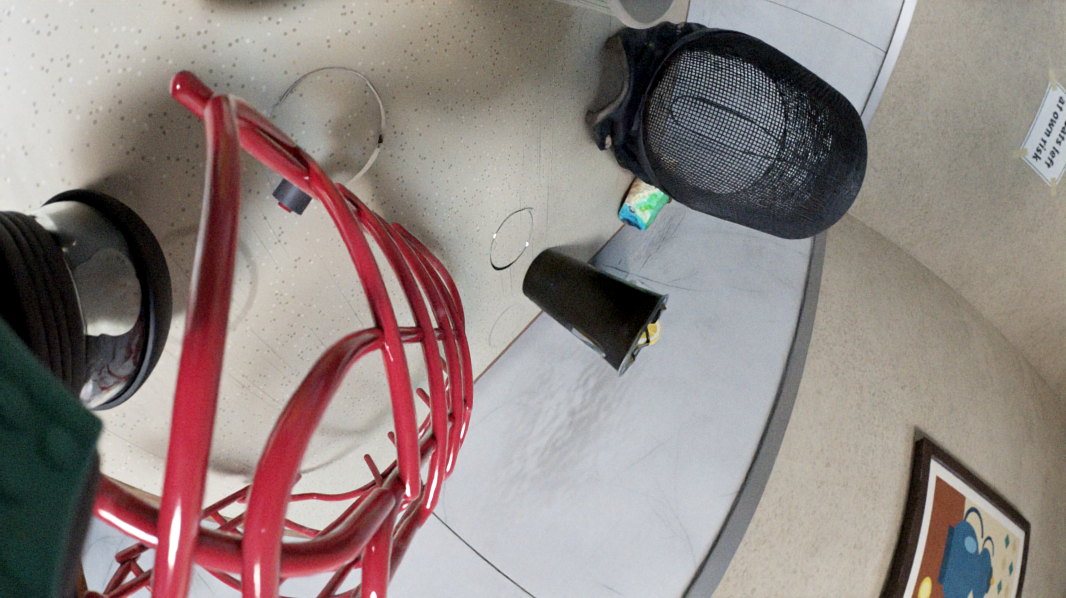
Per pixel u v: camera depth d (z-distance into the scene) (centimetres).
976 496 23.4
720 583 27.6
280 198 9.6
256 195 12.4
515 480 36.0
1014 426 28.8
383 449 31.5
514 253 33.9
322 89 12.4
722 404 41.0
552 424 40.1
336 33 11.3
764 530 30.7
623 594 28.0
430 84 16.9
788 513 31.5
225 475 16.1
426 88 16.8
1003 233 36.5
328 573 27.7
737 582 27.4
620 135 28.6
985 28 19.3
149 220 8.5
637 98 26.3
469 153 22.3
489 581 29.0
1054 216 21.9
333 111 13.5
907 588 19.7
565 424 40.1
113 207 5.5
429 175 20.5
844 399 39.9
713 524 31.9
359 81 13.6
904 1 30.4
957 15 23.1
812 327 47.1
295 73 11.0
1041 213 25.2
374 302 8.1
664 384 43.1
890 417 37.0
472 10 15.9
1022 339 38.1
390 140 16.9
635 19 10.2
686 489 34.8
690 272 55.0
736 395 41.7
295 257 15.6
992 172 33.8
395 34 13.5
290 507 22.9
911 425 35.5
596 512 33.7
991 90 25.5
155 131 7.4
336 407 23.2
